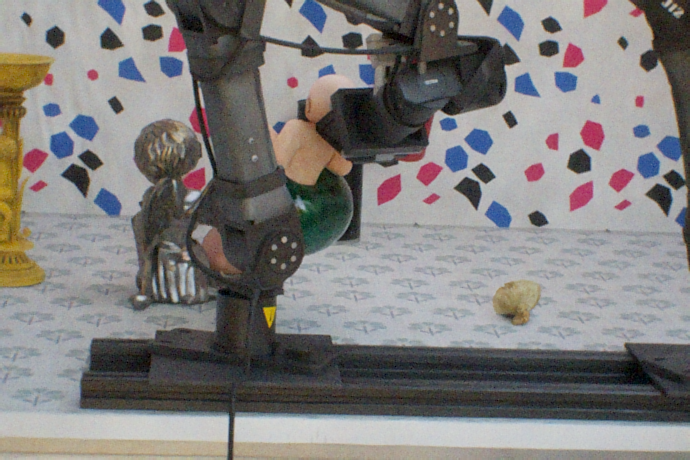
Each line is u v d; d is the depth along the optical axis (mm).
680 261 2519
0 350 1893
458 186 2672
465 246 2553
